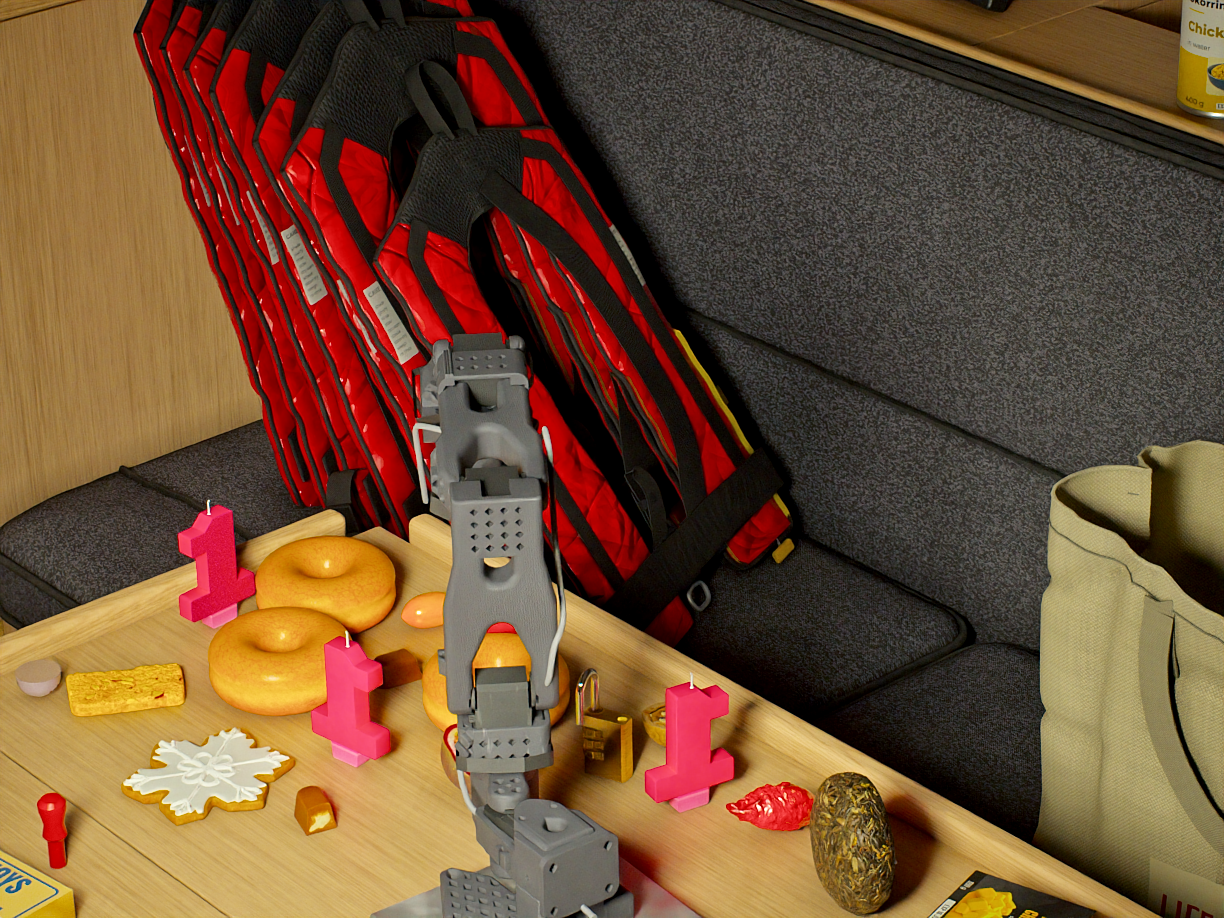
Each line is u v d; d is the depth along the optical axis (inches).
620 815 80.52
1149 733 87.96
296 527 92.35
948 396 109.53
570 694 85.59
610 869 74.04
